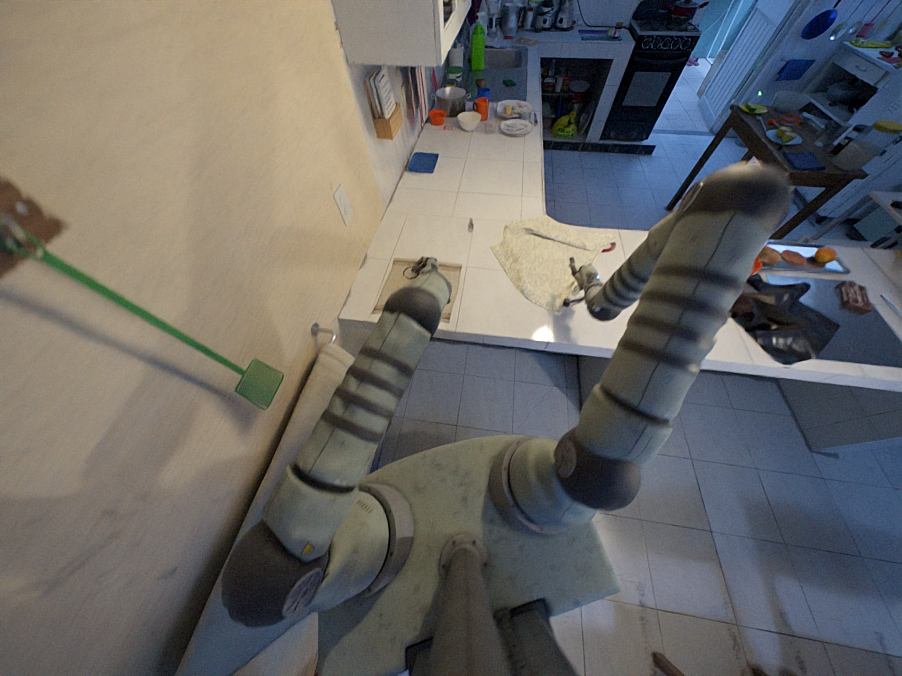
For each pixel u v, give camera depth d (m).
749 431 1.628
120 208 0.384
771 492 1.467
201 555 0.564
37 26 0.304
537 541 0.528
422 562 0.514
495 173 1.443
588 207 2.754
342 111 0.873
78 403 0.365
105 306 0.380
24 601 0.340
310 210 0.774
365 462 0.406
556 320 0.957
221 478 0.589
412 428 1.662
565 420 1.674
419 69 1.302
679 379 0.348
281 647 0.871
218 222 0.521
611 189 2.906
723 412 1.687
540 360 1.886
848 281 1.028
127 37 0.373
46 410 0.339
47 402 0.339
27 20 0.297
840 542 1.355
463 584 0.282
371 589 0.464
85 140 0.346
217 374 0.553
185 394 0.497
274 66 0.606
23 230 0.283
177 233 0.456
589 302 0.727
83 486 0.379
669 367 0.346
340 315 0.981
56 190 0.328
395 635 0.465
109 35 0.357
